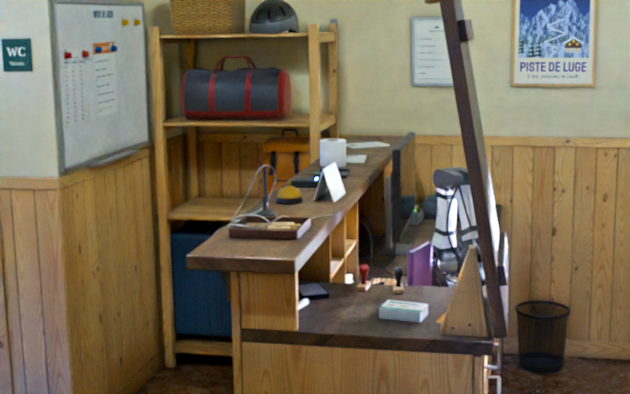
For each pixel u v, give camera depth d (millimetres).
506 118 4443
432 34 4430
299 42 4580
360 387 2276
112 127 3880
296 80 4618
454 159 4526
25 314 3570
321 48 4563
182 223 4779
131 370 4158
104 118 3800
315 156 4151
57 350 3570
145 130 4237
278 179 4322
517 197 4497
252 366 2325
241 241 2415
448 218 2837
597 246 4461
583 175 4414
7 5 3357
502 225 4537
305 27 4560
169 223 4394
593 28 4275
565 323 4561
